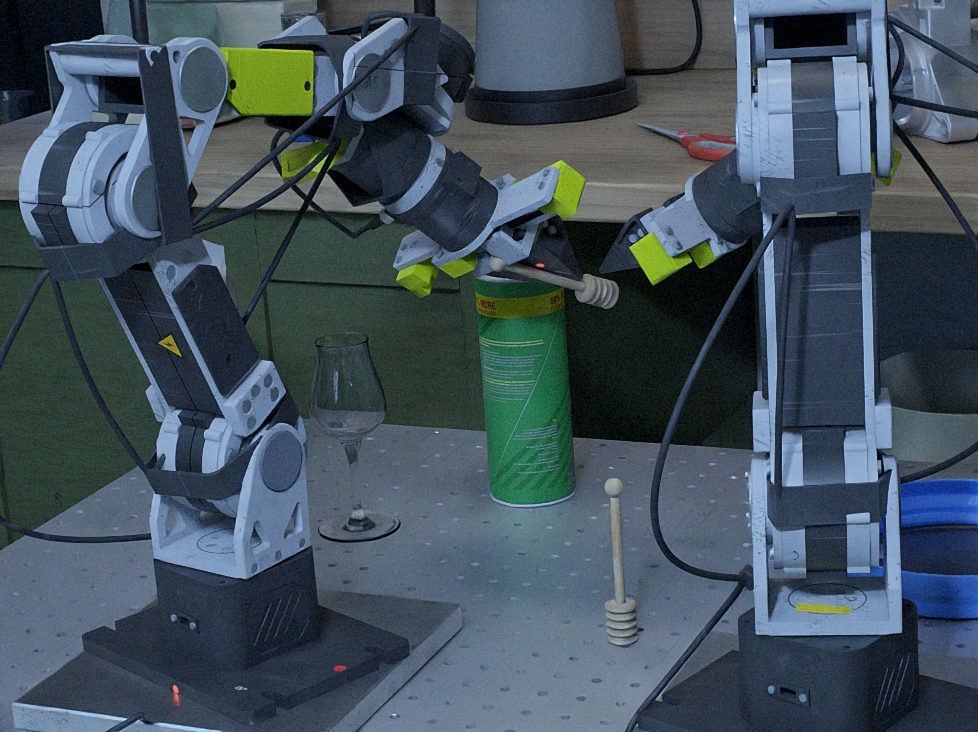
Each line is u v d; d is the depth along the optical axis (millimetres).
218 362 1245
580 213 1860
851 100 1080
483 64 2166
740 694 1210
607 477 1654
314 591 1322
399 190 1378
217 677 1284
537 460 1591
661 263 1347
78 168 1158
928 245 2355
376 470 1709
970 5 1906
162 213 1178
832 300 1127
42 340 2207
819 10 1118
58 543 1601
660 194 1821
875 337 1129
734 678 1231
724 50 2375
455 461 1716
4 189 2135
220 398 1256
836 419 1140
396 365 2024
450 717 1270
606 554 1501
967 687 1198
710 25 2373
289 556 1306
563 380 1589
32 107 7367
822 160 1080
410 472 1699
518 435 1586
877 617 1139
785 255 1085
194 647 1305
